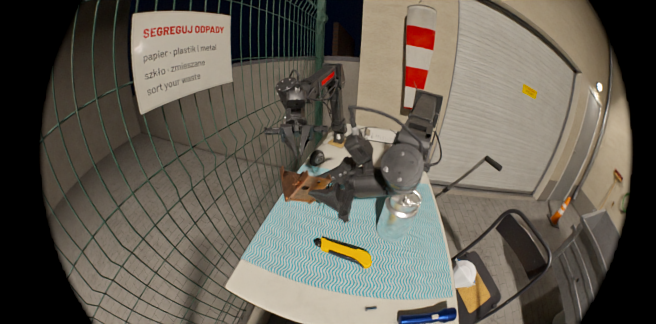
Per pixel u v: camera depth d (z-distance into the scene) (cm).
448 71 110.0
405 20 99.3
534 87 89.7
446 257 37.8
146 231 84.0
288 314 25.8
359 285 33.5
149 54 15.2
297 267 37.1
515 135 123.5
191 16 20.8
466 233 116.9
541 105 93.1
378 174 28.7
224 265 88.5
